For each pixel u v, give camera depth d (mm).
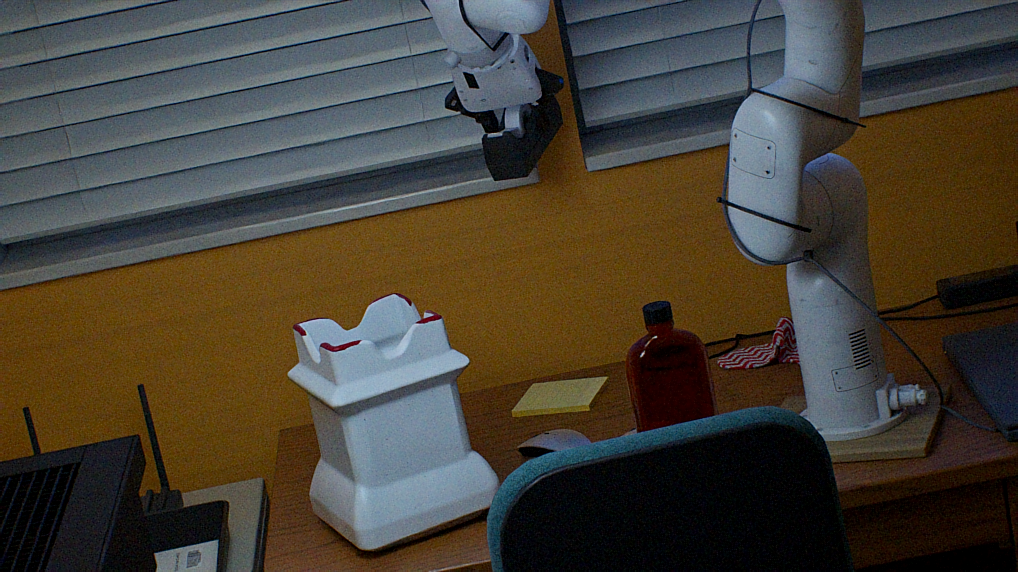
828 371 2897
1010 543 2863
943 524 2832
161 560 3154
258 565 3154
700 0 3358
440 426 2881
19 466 1256
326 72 3329
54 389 3400
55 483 1222
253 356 3400
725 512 2644
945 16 3346
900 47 3365
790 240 2790
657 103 3363
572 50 3341
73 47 3311
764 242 2800
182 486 3445
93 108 3338
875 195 3379
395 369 2848
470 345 3410
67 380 3398
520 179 3329
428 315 2892
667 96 3367
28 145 3359
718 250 3390
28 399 3402
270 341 3396
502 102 3148
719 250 3390
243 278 3371
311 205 3371
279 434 3362
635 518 2635
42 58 3308
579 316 3406
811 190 2815
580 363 3423
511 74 3099
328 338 2953
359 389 2828
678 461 2624
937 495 2822
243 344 3395
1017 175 3380
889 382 2926
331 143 3386
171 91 3338
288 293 3379
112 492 1191
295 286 3377
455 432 2890
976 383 2969
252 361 3402
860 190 2866
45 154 3350
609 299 3401
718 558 2656
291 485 3159
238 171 3380
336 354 2820
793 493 2647
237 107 3353
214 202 3459
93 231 3462
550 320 3405
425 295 3388
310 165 3373
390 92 3340
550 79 3139
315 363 2889
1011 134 3365
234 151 3359
